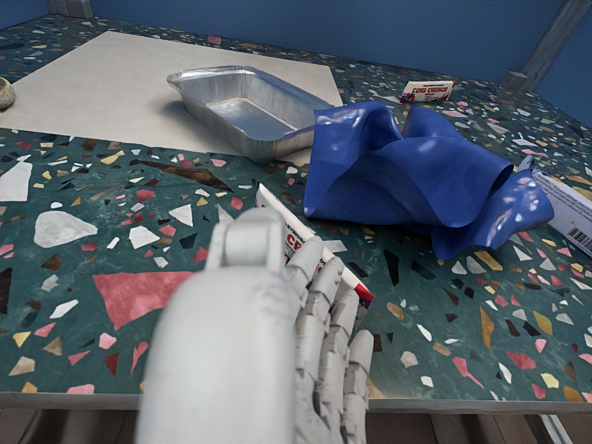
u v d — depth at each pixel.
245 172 0.374
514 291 0.298
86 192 0.306
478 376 0.229
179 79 0.452
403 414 0.880
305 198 0.331
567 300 0.301
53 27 0.650
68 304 0.221
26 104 0.409
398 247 0.319
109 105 0.442
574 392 0.232
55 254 0.249
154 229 0.285
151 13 0.756
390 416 0.871
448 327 0.257
